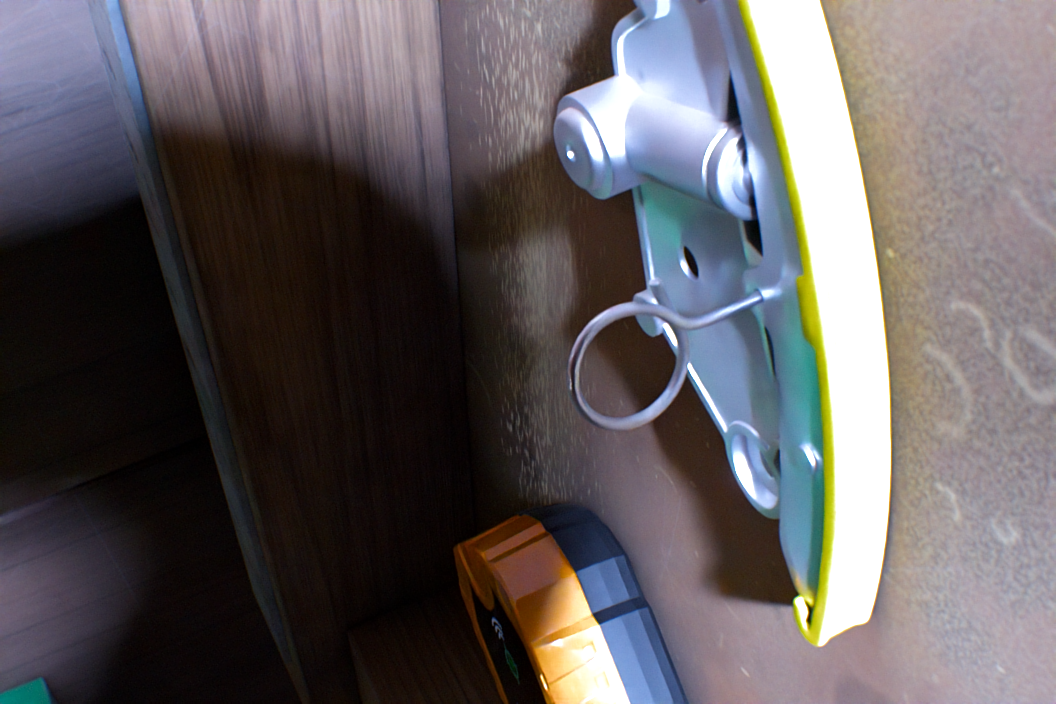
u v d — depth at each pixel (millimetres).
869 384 230
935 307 213
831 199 217
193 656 668
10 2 409
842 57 212
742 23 213
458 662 533
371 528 505
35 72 428
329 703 575
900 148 207
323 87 366
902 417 233
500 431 455
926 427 227
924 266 212
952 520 230
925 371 222
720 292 256
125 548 595
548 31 307
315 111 370
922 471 233
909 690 264
